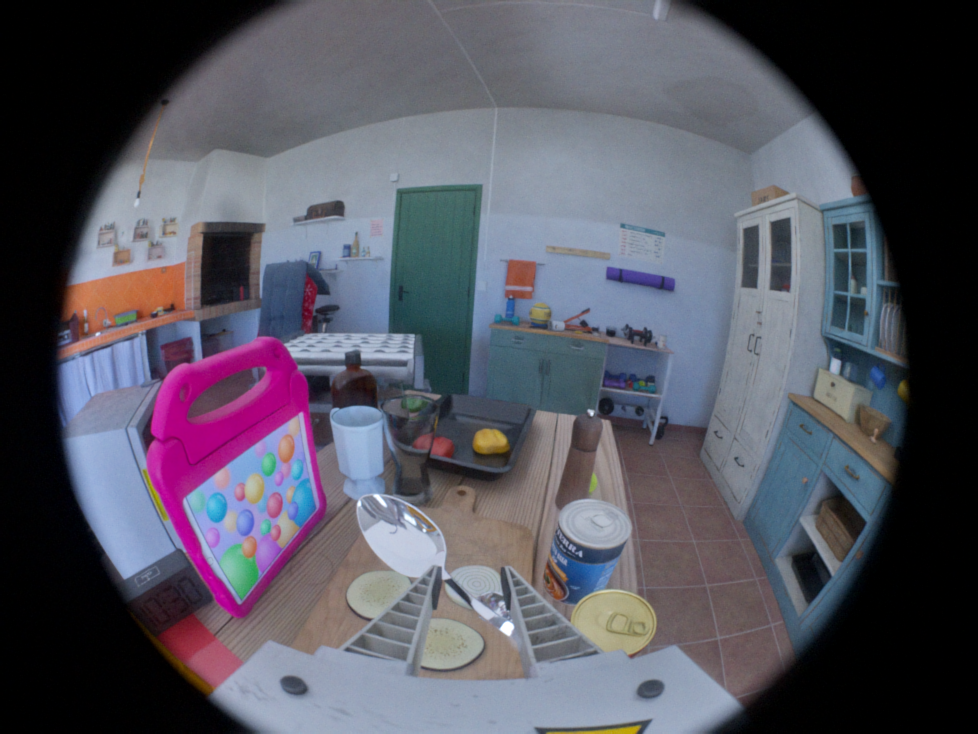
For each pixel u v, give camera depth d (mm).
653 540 1507
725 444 1960
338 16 867
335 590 311
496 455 703
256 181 3121
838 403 917
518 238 2812
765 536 1193
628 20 847
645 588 1186
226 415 261
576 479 507
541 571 399
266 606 265
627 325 2645
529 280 2813
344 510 484
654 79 1433
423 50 1469
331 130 2788
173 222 2361
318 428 2504
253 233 3367
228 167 2579
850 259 751
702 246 2389
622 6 731
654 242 2511
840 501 794
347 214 3135
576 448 505
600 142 2369
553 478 631
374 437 499
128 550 475
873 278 584
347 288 3353
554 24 1078
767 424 1432
